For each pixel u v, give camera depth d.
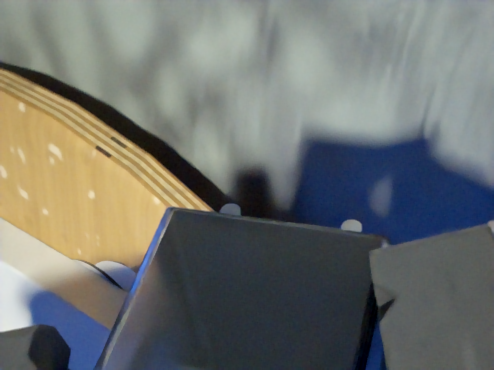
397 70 0.205
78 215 0.265
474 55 0.190
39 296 0.278
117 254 0.264
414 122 0.211
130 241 0.254
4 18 0.300
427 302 0.057
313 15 0.212
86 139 0.243
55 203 0.271
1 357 0.068
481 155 0.204
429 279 0.059
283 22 0.220
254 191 0.265
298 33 0.218
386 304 0.061
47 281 0.275
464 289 0.057
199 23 0.239
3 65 0.318
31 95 0.255
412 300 0.058
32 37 0.295
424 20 0.193
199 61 0.248
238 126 0.253
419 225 0.229
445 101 0.201
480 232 0.060
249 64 0.236
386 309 0.061
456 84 0.197
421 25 0.194
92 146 0.242
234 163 0.264
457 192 0.214
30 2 0.285
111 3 0.259
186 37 0.246
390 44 0.202
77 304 0.267
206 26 0.238
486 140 0.200
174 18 0.245
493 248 0.059
